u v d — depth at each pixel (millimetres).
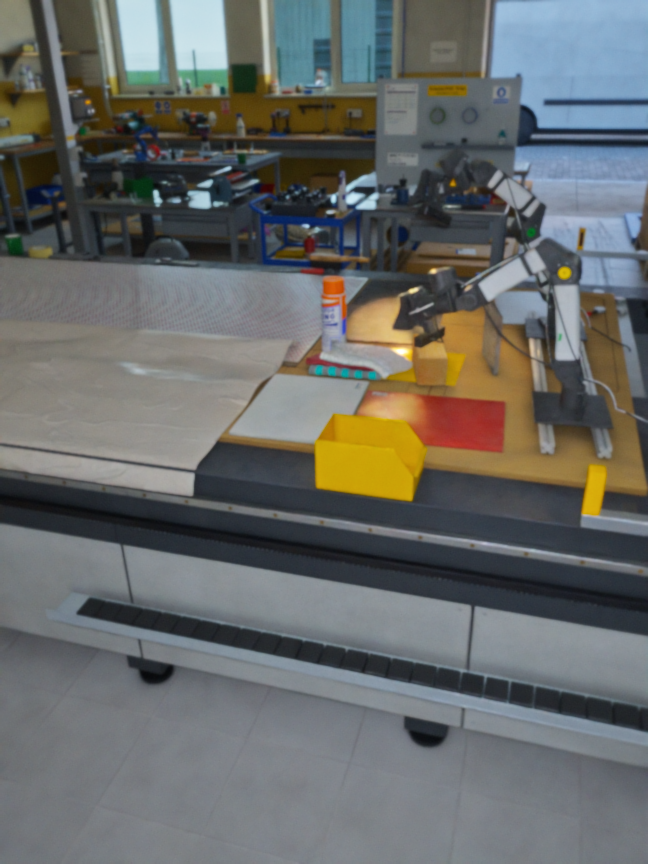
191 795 1968
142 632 2015
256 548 1898
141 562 2064
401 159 4807
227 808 1932
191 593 2063
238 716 2198
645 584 1619
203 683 2316
